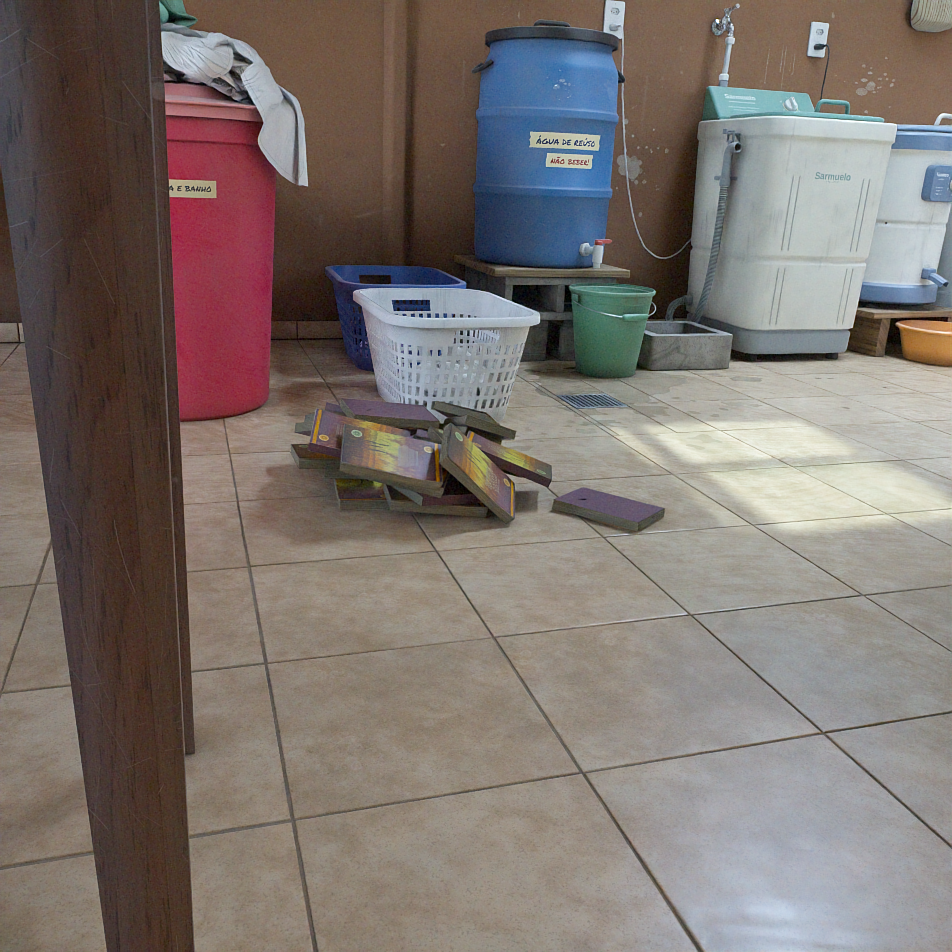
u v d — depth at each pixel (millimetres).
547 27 2716
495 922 755
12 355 2792
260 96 1973
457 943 733
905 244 3336
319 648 1173
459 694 1083
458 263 3326
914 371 3149
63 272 334
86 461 359
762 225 3026
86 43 313
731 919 769
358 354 2784
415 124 3130
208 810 872
